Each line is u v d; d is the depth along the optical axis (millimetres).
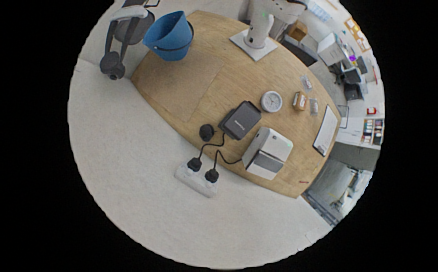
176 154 286
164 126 388
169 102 431
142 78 437
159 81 435
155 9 225
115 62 88
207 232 82
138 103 348
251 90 436
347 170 1238
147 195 93
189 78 435
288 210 247
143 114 321
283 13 162
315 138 425
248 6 818
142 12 64
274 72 439
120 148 122
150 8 191
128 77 426
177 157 276
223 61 437
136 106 315
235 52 443
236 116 252
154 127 318
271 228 123
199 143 428
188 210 121
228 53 443
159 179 151
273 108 397
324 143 420
